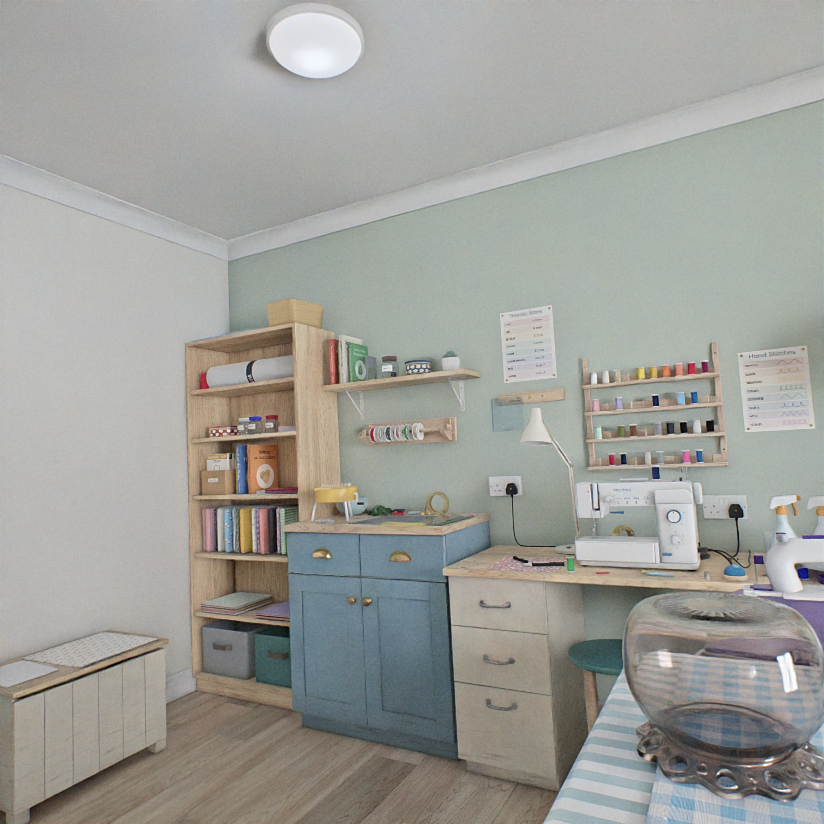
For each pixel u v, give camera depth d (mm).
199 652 3144
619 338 2487
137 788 2191
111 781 2249
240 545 3056
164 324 3156
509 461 2692
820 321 2155
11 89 2023
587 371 2528
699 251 2356
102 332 2841
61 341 2664
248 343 3251
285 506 3014
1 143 2349
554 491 2588
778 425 2201
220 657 3071
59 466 2610
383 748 2397
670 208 2415
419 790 2085
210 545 3168
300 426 2857
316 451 2949
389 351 3021
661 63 2060
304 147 2495
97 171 2607
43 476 2547
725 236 2315
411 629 2345
